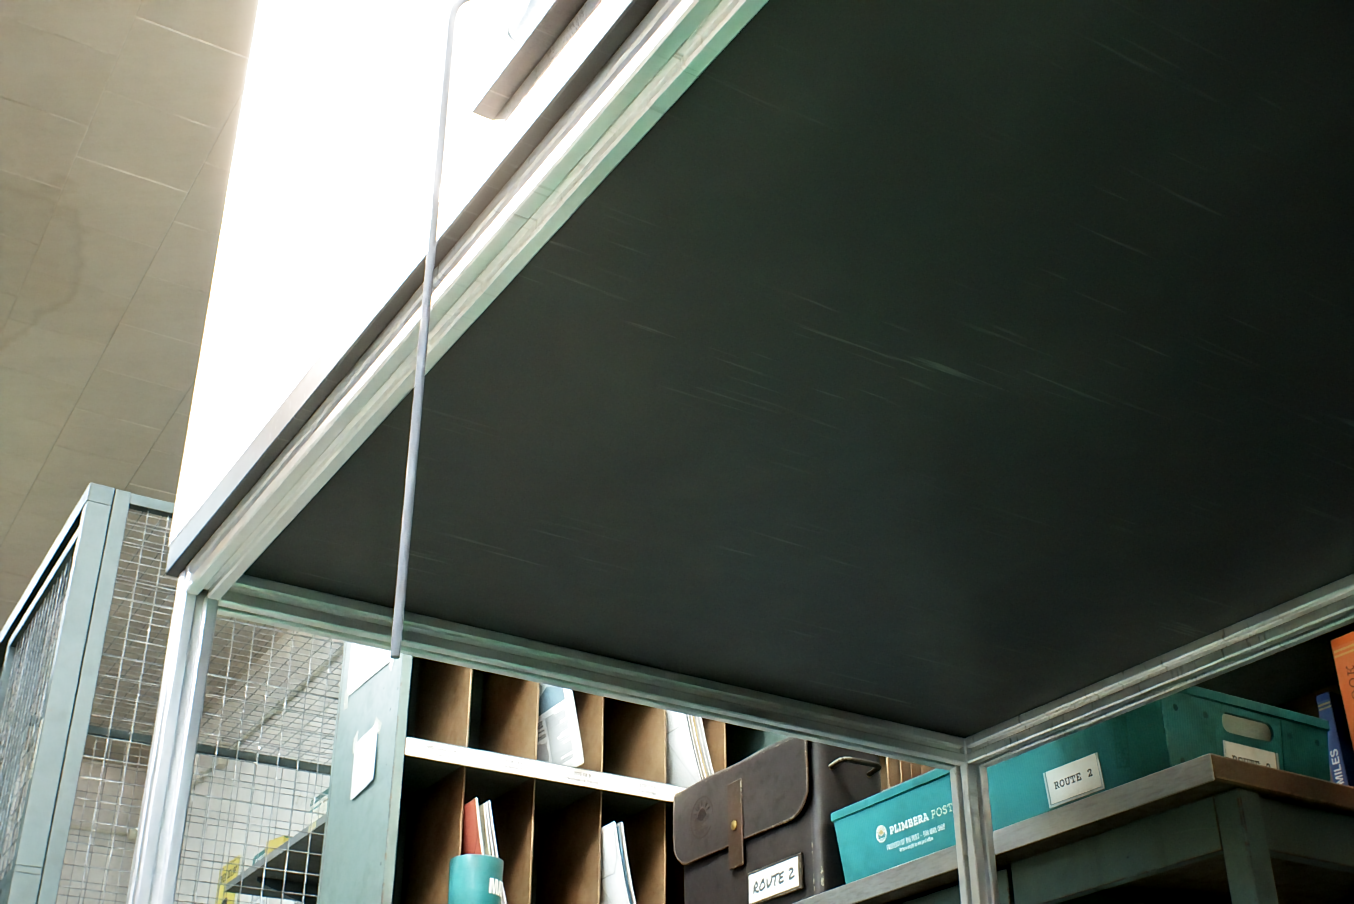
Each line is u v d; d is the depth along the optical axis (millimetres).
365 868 2492
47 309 4925
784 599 1476
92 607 3815
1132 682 1629
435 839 2651
